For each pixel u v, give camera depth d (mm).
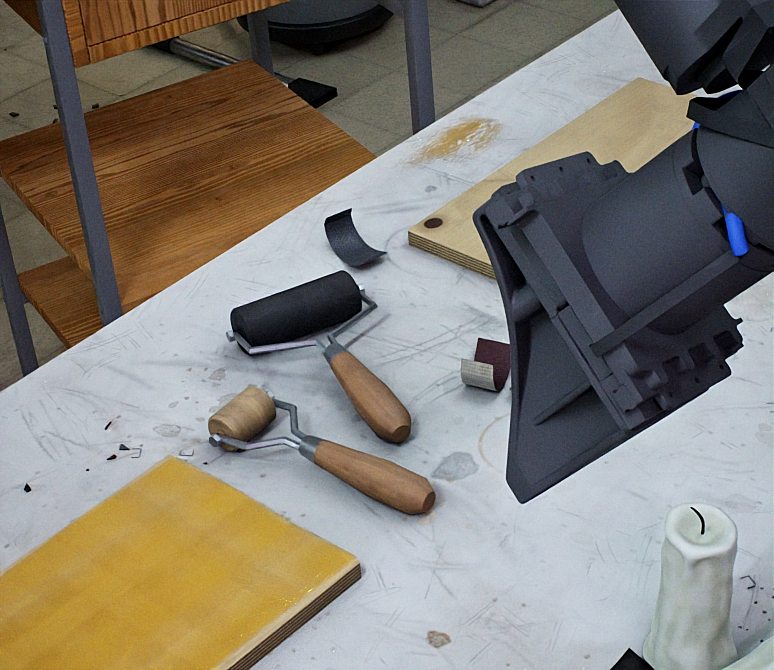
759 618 1123
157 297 1482
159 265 2198
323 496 1255
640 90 1682
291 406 1308
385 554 1201
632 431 619
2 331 2953
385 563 1193
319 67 3659
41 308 2539
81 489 1283
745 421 1287
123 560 1193
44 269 2623
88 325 2492
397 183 1604
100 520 1229
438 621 1144
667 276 603
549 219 617
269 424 1328
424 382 1356
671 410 639
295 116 2491
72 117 1973
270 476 1278
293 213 1575
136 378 1390
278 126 2470
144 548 1202
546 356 663
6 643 1136
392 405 1291
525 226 620
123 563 1191
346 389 1325
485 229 645
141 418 1347
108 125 2514
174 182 2365
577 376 656
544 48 3650
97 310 2522
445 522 1223
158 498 1244
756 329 1378
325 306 1400
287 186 2332
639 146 1595
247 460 1295
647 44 596
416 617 1149
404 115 3459
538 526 1212
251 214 2281
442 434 1302
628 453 1268
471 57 3642
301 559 1181
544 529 1209
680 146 601
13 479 1298
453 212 1527
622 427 619
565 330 623
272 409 1311
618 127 1626
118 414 1353
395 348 1395
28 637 1139
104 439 1329
